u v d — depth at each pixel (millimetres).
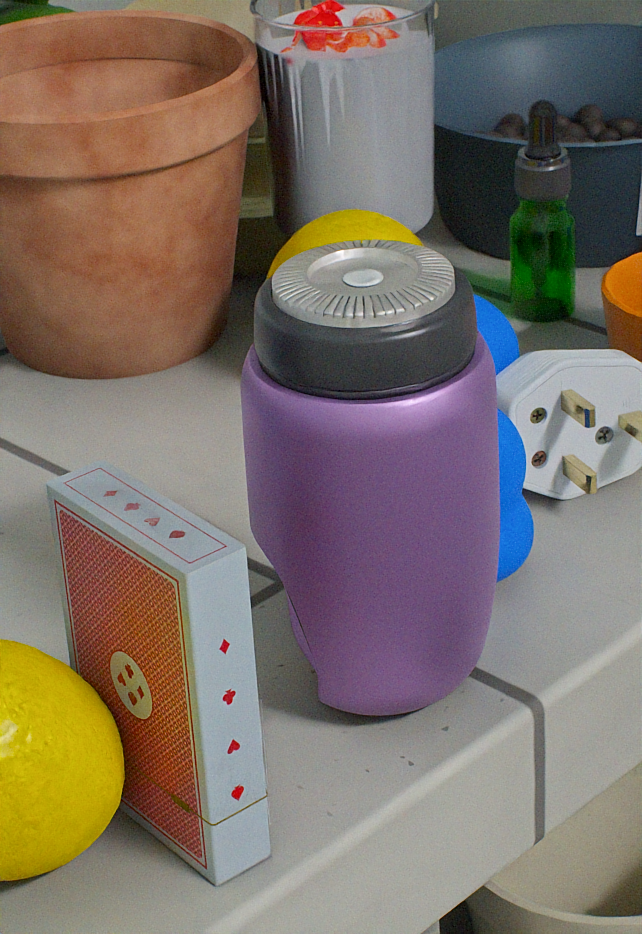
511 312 806
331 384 520
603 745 616
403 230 734
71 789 503
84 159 713
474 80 913
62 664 522
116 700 531
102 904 520
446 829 568
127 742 535
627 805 984
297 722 582
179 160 725
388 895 557
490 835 586
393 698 564
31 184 725
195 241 755
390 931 563
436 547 540
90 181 721
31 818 498
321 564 542
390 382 519
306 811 547
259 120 918
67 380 776
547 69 925
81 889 525
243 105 743
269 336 528
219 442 727
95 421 746
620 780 981
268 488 543
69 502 513
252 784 519
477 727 575
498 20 1033
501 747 576
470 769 568
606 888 1001
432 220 890
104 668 530
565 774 605
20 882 529
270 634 621
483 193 834
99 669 533
